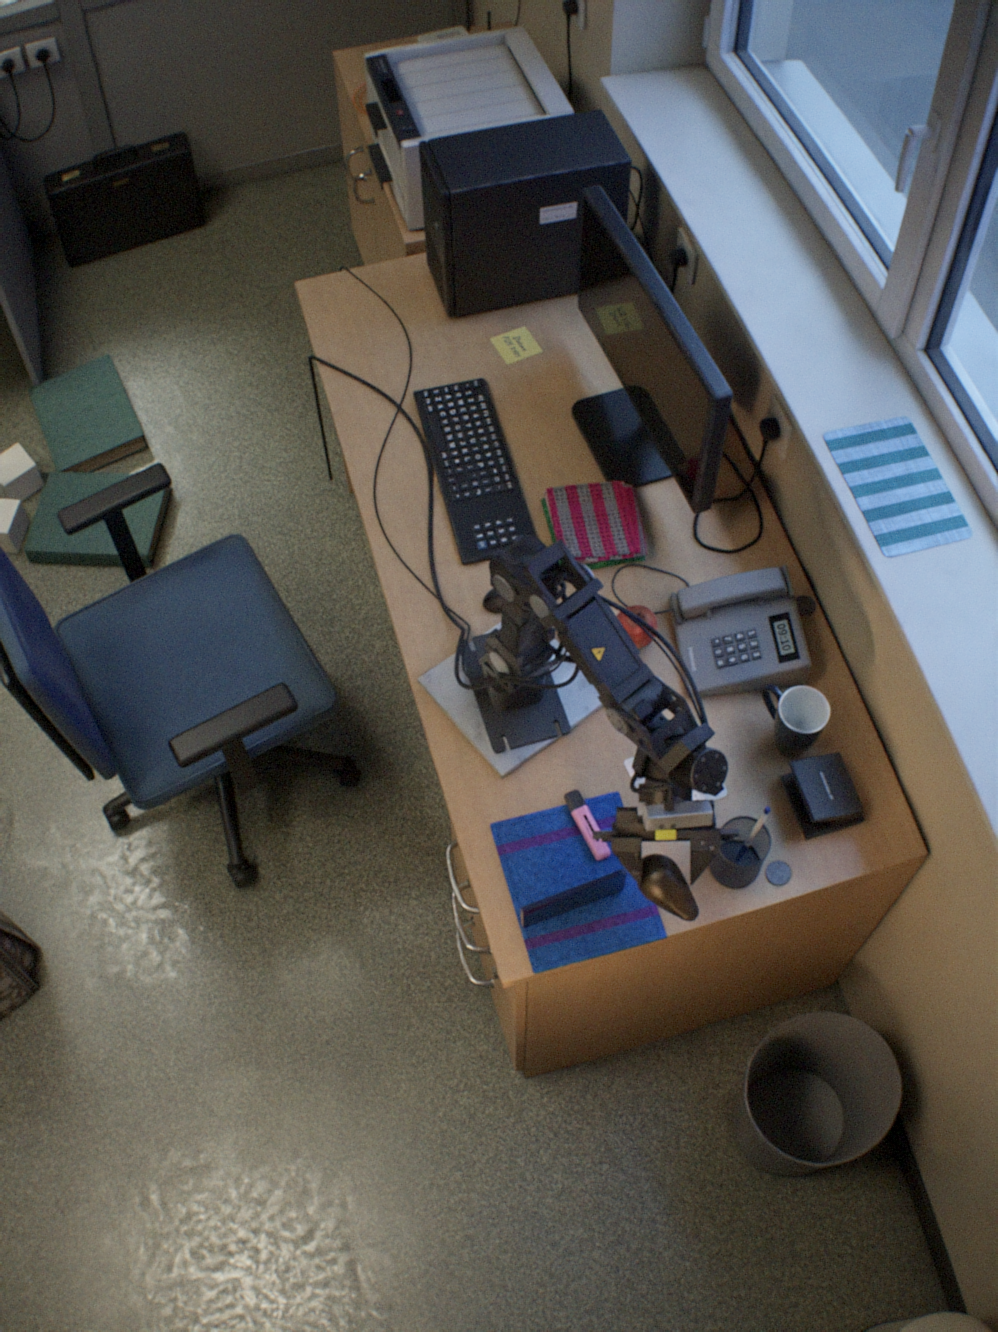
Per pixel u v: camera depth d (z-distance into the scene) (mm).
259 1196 2585
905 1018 2433
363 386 2582
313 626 3196
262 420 3487
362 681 3128
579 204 2462
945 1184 2381
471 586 2369
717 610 2296
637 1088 2689
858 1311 2451
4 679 2047
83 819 2972
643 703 1853
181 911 2872
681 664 1935
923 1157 2477
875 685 2223
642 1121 2656
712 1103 2670
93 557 3249
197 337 3634
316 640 3179
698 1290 2487
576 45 2783
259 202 3895
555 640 2301
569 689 2258
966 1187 2275
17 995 2730
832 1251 2514
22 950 2730
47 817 2974
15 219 3576
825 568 2309
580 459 2494
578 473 2479
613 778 2199
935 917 2192
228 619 2667
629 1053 2724
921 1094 2425
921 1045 2377
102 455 3396
